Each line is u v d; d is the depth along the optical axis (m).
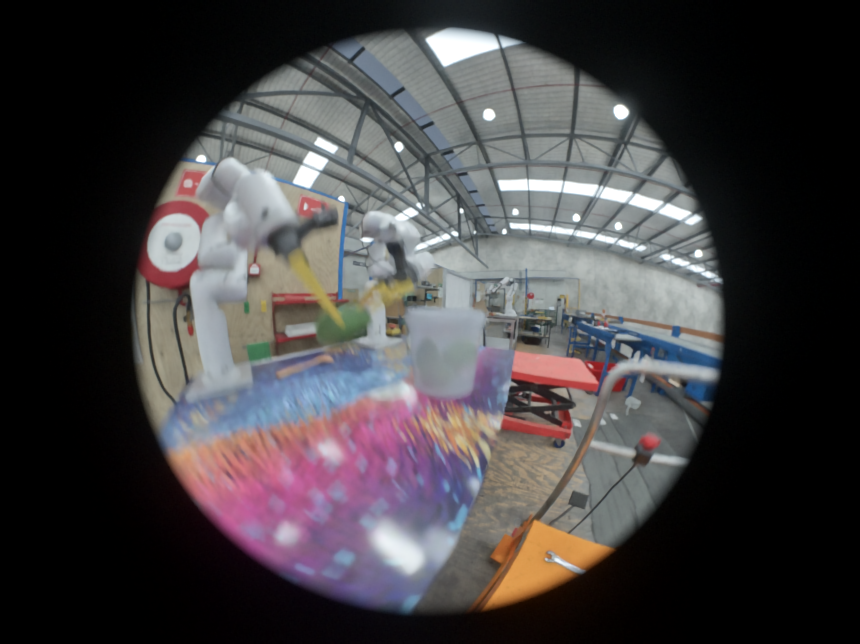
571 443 0.842
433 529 0.089
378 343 0.767
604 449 0.213
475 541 0.360
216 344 0.235
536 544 0.140
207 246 0.196
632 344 1.259
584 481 0.502
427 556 0.061
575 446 0.800
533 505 0.484
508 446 0.979
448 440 0.223
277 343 0.916
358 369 0.491
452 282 3.238
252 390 0.269
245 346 0.787
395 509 0.110
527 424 0.967
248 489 0.073
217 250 0.223
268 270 0.896
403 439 0.224
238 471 0.086
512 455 0.886
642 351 0.999
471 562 0.260
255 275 0.795
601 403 0.247
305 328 1.097
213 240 0.209
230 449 0.108
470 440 0.220
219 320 0.246
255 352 0.807
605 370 1.287
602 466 0.536
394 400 0.337
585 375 0.811
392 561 0.054
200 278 0.186
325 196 1.154
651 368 0.169
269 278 0.913
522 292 8.356
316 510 0.088
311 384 0.362
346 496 0.115
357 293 4.901
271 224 0.152
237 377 0.278
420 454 0.194
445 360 0.361
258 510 0.058
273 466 0.120
